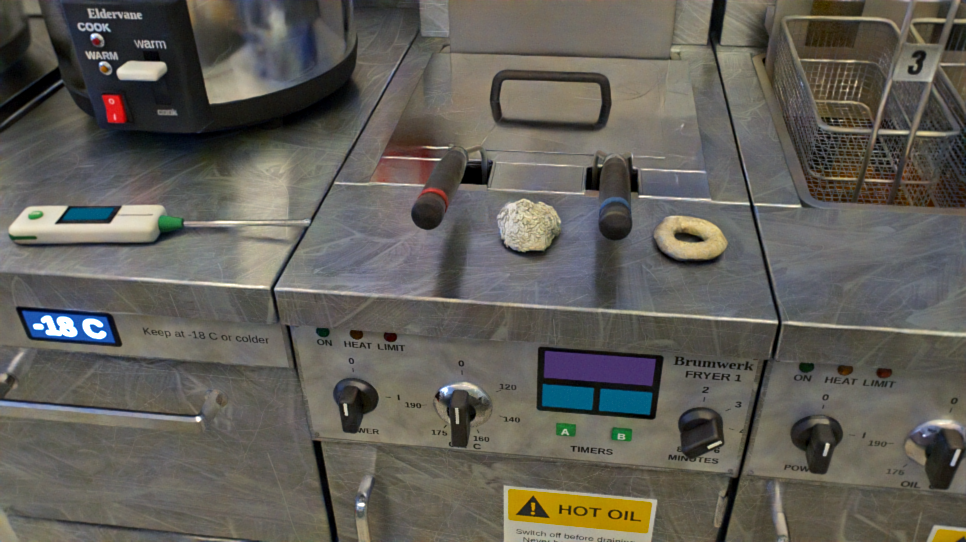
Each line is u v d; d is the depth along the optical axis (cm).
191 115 85.2
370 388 75.9
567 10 106.3
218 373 80.2
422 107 97.0
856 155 115.1
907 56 74.6
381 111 97.2
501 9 107.3
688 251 70.2
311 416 79.8
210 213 79.3
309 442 84.1
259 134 92.9
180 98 84.1
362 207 79.6
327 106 98.7
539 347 71.1
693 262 71.2
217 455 87.1
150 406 84.2
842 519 80.2
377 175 83.9
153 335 76.4
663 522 83.8
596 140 89.0
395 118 95.6
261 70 87.4
